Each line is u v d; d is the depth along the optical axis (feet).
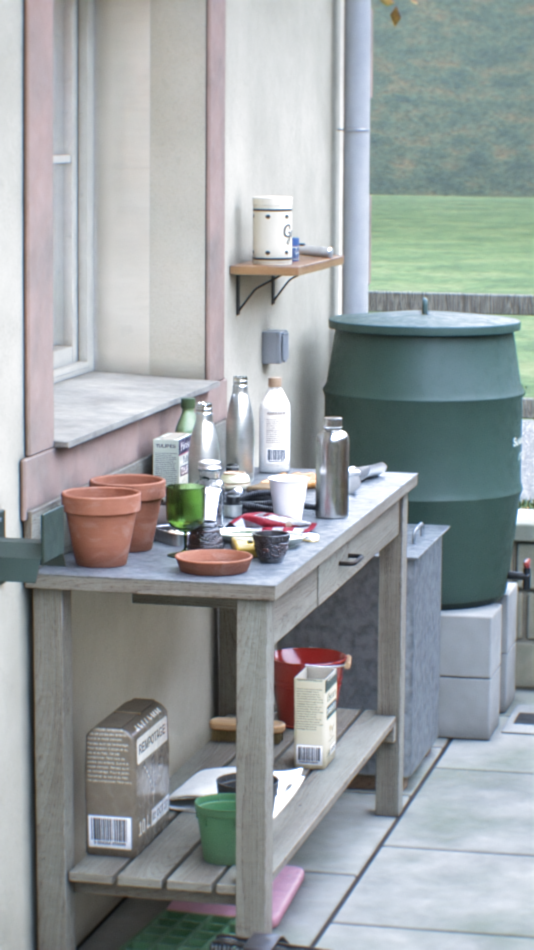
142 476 16.457
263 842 15.373
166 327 19.653
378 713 20.000
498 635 22.896
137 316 19.696
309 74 22.957
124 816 15.996
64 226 19.401
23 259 15.215
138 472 17.648
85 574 15.371
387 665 19.926
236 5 20.154
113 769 15.968
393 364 22.326
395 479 19.554
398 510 19.680
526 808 20.346
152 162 19.489
